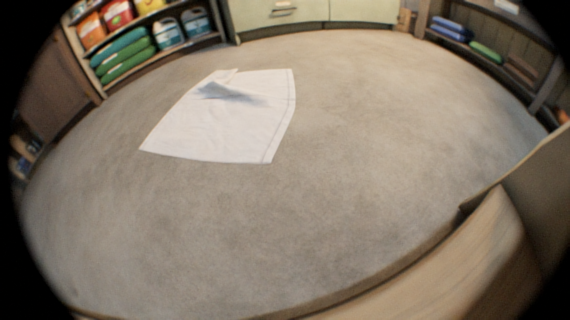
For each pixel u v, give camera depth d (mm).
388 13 860
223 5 657
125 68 720
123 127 491
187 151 380
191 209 298
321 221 278
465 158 322
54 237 189
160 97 573
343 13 815
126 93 716
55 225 223
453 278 106
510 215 127
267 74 560
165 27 674
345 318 103
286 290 212
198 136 405
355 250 244
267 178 330
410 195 289
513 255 91
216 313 180
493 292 71
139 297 172
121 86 799
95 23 290
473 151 332
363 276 217
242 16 664
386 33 989
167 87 620
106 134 490
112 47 530
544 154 76
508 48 466
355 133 381
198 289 207
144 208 298
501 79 695
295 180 324
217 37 906
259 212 292
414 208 274
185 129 426
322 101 452
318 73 547
